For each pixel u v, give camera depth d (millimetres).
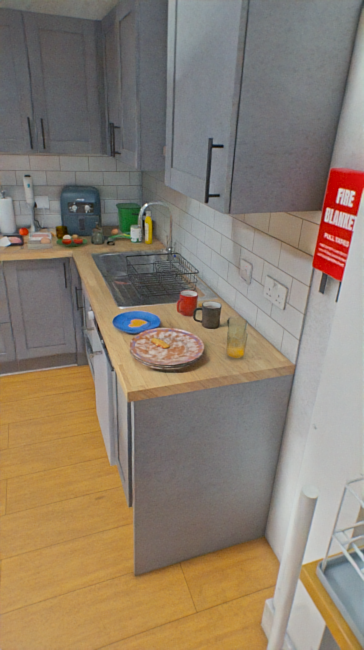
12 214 2882
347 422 1014
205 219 2125
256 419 1567
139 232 2830
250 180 1170
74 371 3054
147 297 2024
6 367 2956
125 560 1784
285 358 1544
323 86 1125
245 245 1754
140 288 2059
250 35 1014
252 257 1709
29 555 1791
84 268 2353
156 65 1885
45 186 3004
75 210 2853
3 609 1603
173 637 1537
